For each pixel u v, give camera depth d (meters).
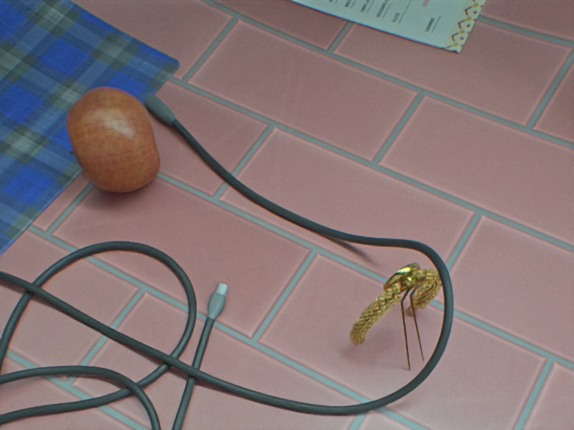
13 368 0.363
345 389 0.354
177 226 0.403
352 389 0.354
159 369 0.355
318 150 0.427
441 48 0.463
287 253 0.393
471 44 0.464
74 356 0.366
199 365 0.357
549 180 0.413
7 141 0.433
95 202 0.412
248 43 0.470
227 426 0.346
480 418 0.346
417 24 0.471
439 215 0.403
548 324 0.369
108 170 0.374
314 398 0.352
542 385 0.353
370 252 0.392
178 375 0.360
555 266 0.385
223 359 0.364
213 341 0.368
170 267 0.390
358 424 0.345
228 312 0.376
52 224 0.405
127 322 0.375
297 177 0.418
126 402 0.353
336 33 0.473
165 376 0.360
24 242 0.400
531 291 0.378
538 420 0.344
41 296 0.373
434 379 0.356
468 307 0.375
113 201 0.412
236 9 0.484
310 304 0.378
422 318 0.372
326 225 0.402
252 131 0.435
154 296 0.382
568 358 0.360
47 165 0.424
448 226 0.399
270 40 0.471
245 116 0.441
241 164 0.423
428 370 0.325
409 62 0.459
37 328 0.374
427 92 0.447
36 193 0.414
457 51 0.460
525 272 0.384
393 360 0.361
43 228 0.404
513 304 0.375
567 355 0.360
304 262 0.390
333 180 0.416
